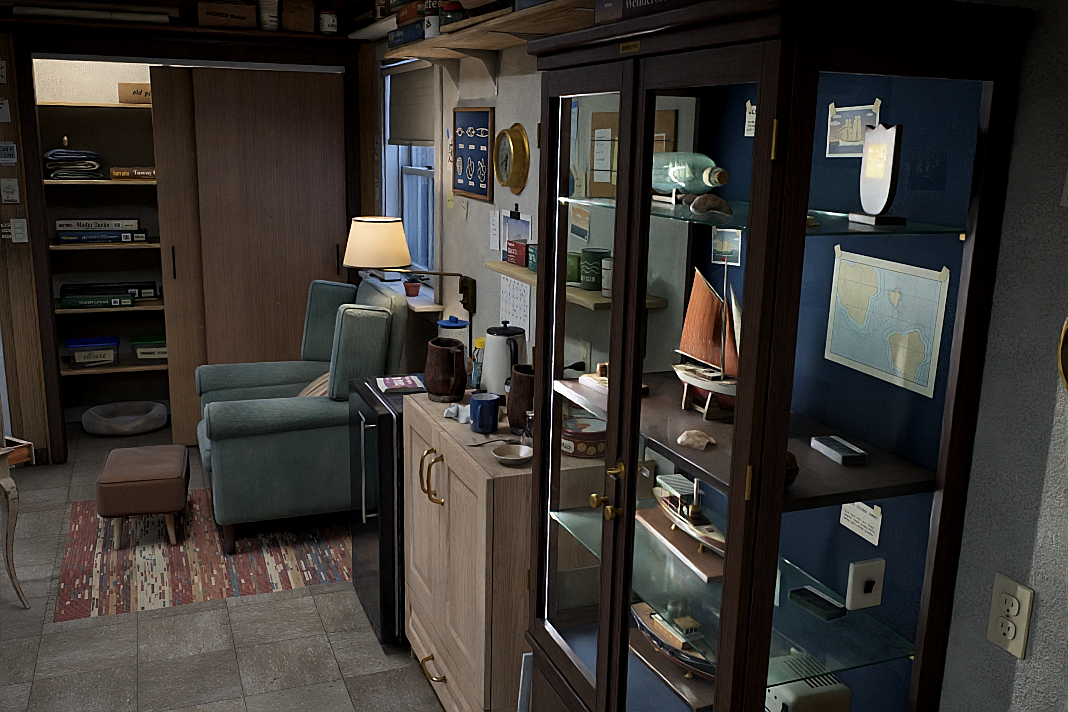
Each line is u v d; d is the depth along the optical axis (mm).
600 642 1857
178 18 4641
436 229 4151
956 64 1331
